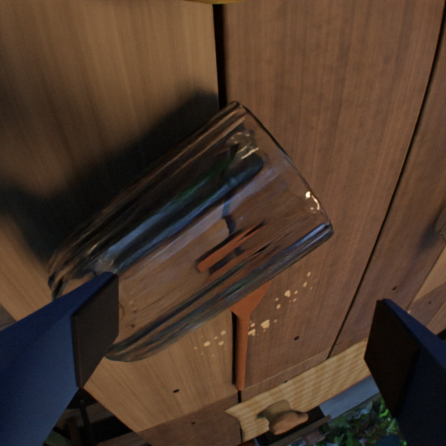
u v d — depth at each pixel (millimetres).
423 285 465
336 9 144
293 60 154
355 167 224
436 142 245
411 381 86
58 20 105
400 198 275
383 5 150
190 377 338
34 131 128
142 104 140
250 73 150
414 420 79
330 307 363
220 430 539
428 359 79
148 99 140
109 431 2398
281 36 144
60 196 152
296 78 161
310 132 188
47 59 112
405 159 247
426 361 80
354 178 231
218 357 331
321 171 213
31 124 125
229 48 139
